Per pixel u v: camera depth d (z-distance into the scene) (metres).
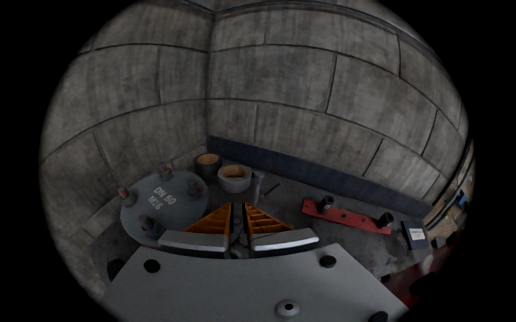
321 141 0.392
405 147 0.245
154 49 0.166
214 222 0.072
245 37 0.270
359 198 0.377
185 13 0.123
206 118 0.533
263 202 0.356
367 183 0.337
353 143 0.343
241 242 0.245
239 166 0.423
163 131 0.361
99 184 0.178
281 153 0.425
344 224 0.287
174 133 0.409
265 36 0.253
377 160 0.324
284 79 0.328
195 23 0.191
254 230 0.066
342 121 0.329
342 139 0.355
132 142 0.265
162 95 0.295
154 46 0.160
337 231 0.273
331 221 0.301
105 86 0.111
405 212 0.286
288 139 0.439
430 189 0.206
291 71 0.304
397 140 0.252
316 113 0.354
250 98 0.409
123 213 0.119
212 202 0.336
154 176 0.204
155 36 0.131
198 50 0.301
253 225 0.075
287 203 0.360
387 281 0.064
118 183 0.246
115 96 0.156
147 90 0.238
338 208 0.347
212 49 0.330
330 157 0.405
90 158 0.142
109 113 0.162
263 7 0.159
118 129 0.207
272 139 0.465
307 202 0.357
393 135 0.254
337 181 0.387
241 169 0.426
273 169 0.474
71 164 0.081
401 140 0.243
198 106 0.461
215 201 0.340
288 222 0.302
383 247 0.198
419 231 0.177
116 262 0.094
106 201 0.204
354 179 0.354
